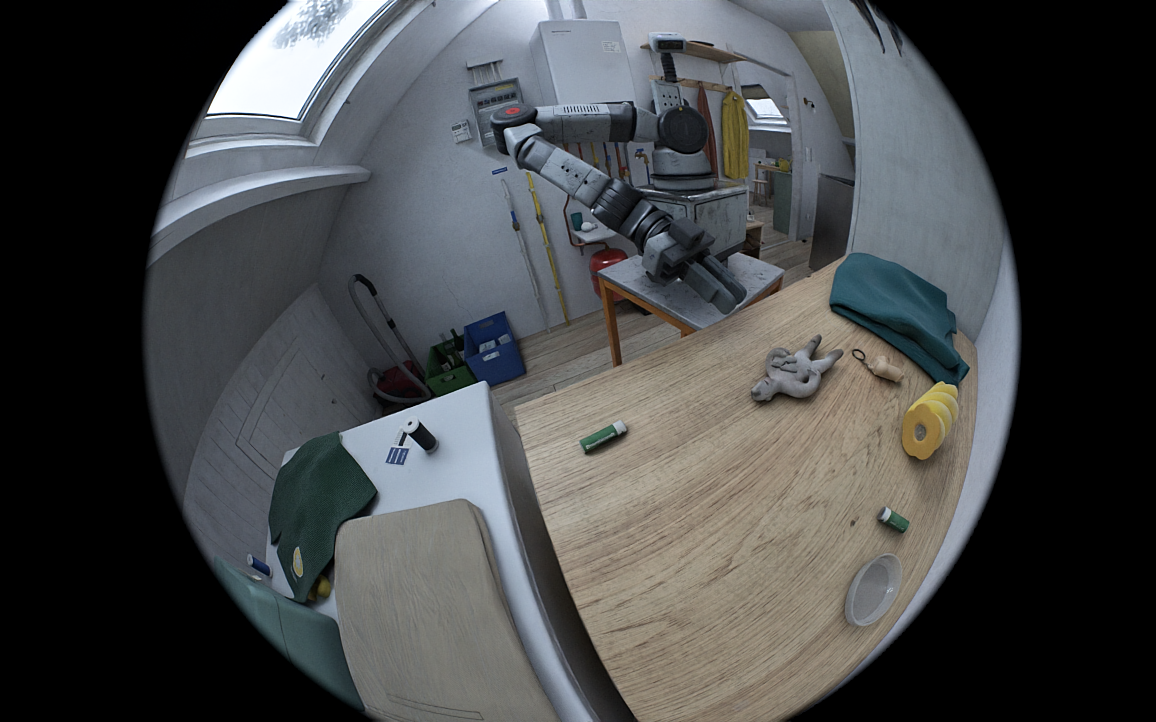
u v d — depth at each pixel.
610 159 1.426
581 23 0.753
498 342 1.919
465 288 1.650
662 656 0.092
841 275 0.362
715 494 0.200
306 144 0.451
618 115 0.447
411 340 1.681
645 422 0.281
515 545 0.219
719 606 0.117
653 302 0.637
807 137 1.805
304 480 0.260
